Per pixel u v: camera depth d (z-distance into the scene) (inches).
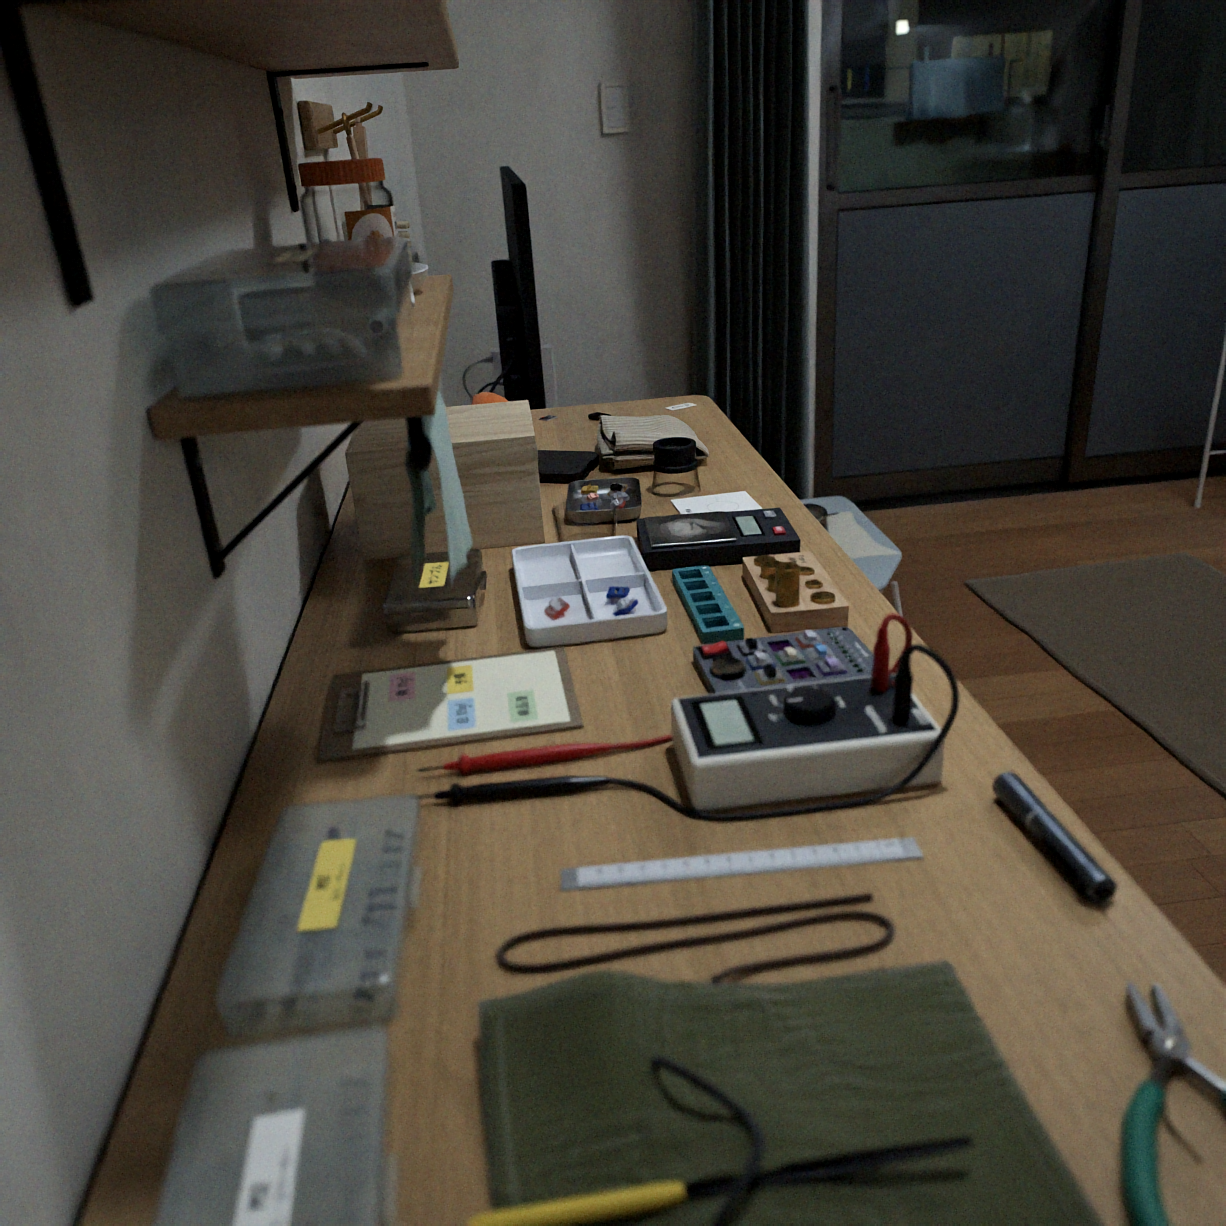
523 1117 14.41
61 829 14.64
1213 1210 12.79
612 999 15.22
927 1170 13.40
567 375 115.94
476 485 33.75
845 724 21.12
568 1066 14.75
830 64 108.75
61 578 15.48
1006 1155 13.55
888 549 94.45
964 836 19.57
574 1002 15.26
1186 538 112.83
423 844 20.39
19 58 15.44
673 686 25.45
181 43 23.82
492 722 24.21
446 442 24.19
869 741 20.56
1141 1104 13.73
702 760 20.32
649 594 29.84
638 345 115.48
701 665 25.56
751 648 25.88
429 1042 15.92
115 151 19.67
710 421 47.37
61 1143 13.72
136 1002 16.57
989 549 113.50
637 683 25.70
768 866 19.08
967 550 113.63
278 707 25.74
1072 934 17.12
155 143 22.16
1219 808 70.57
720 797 20.61
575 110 105.31
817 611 27.54
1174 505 121.90
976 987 16.23
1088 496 126.40
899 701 20.86
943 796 20.74
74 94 17.95
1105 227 117.37
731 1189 13.00
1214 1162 13.35
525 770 22.52
